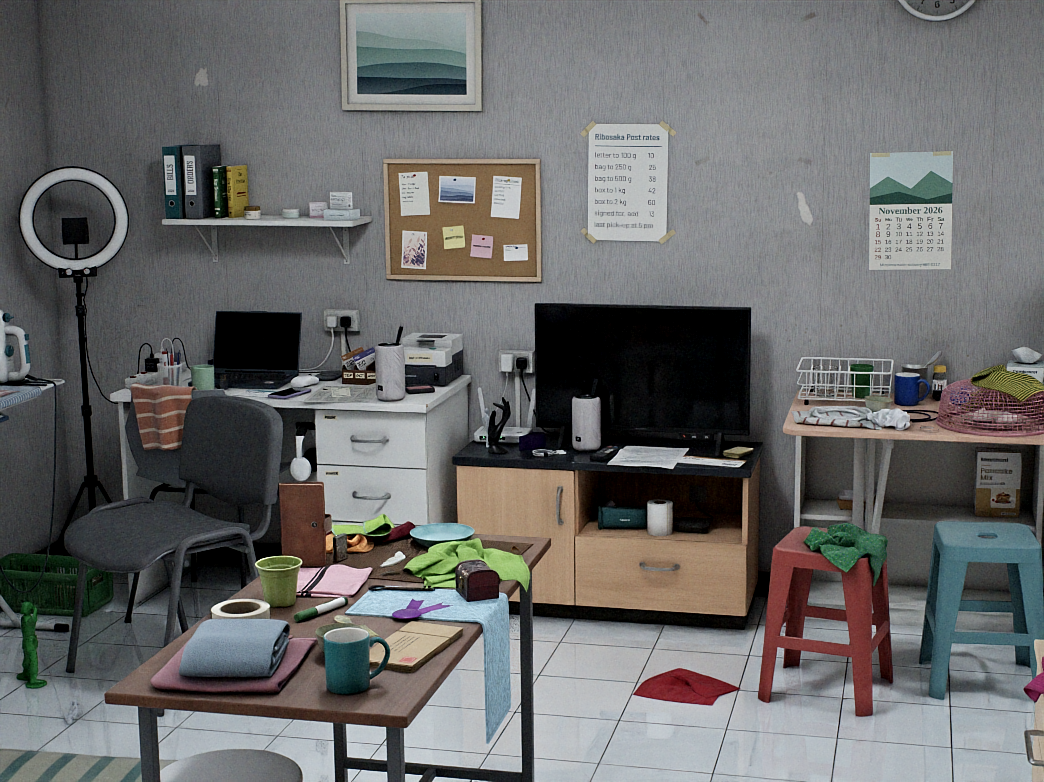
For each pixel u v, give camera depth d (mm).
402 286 5806
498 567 3528
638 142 5512
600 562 5372
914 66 5268
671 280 5579
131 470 5605
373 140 5732
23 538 5953
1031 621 4684
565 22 5501
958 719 4598
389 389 5291
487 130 5631
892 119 5314
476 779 3850
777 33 5348
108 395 6155
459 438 5691
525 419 5792
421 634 3093
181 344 6047
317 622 3209
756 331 5544
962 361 5404
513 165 5621
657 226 5549
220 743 4490
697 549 5287
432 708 4718
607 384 5513
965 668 4988
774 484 5627
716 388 5429
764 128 5413
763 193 5453
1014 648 5157
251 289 5942
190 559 6086
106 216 6021
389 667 2946
